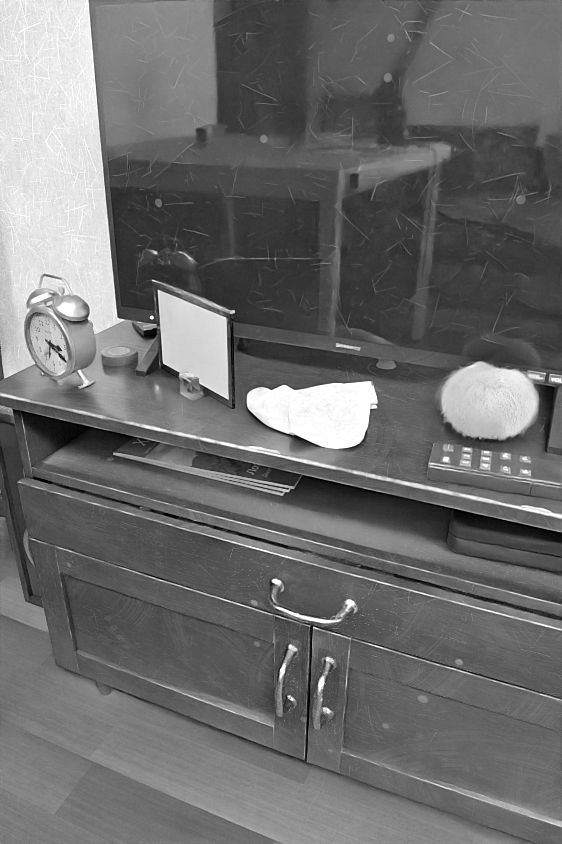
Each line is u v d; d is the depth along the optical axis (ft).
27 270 4.337
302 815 3.222
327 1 2.297
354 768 3.016
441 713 2.694
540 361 2.533
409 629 2.540
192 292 3.019
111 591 3.210
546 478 2.108
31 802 3.249
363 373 3.047
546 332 2.479
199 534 2.771
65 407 2.693
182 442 2.511
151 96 2.703
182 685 3.303
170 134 2.741
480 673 2.494
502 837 3.115
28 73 3.729
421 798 2.925
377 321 2.728
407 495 2.219
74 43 3.542
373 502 2.885
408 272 2.593
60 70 3.643
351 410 2.601
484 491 2.154
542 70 2.131
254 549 2.684
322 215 2.633
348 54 2.345
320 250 2.697
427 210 2.467
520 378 2.410
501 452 2.390
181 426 2.548
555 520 2.045
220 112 2.619
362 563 2.576
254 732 3.193
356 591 2.565
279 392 2.563
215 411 2.670
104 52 2.701
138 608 3.182
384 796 3.316
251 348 3.326
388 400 2.784
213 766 3.463
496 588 2.385
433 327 2.645
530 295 2.447
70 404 2.715
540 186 2.281
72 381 2.930
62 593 3.336
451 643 2.489
